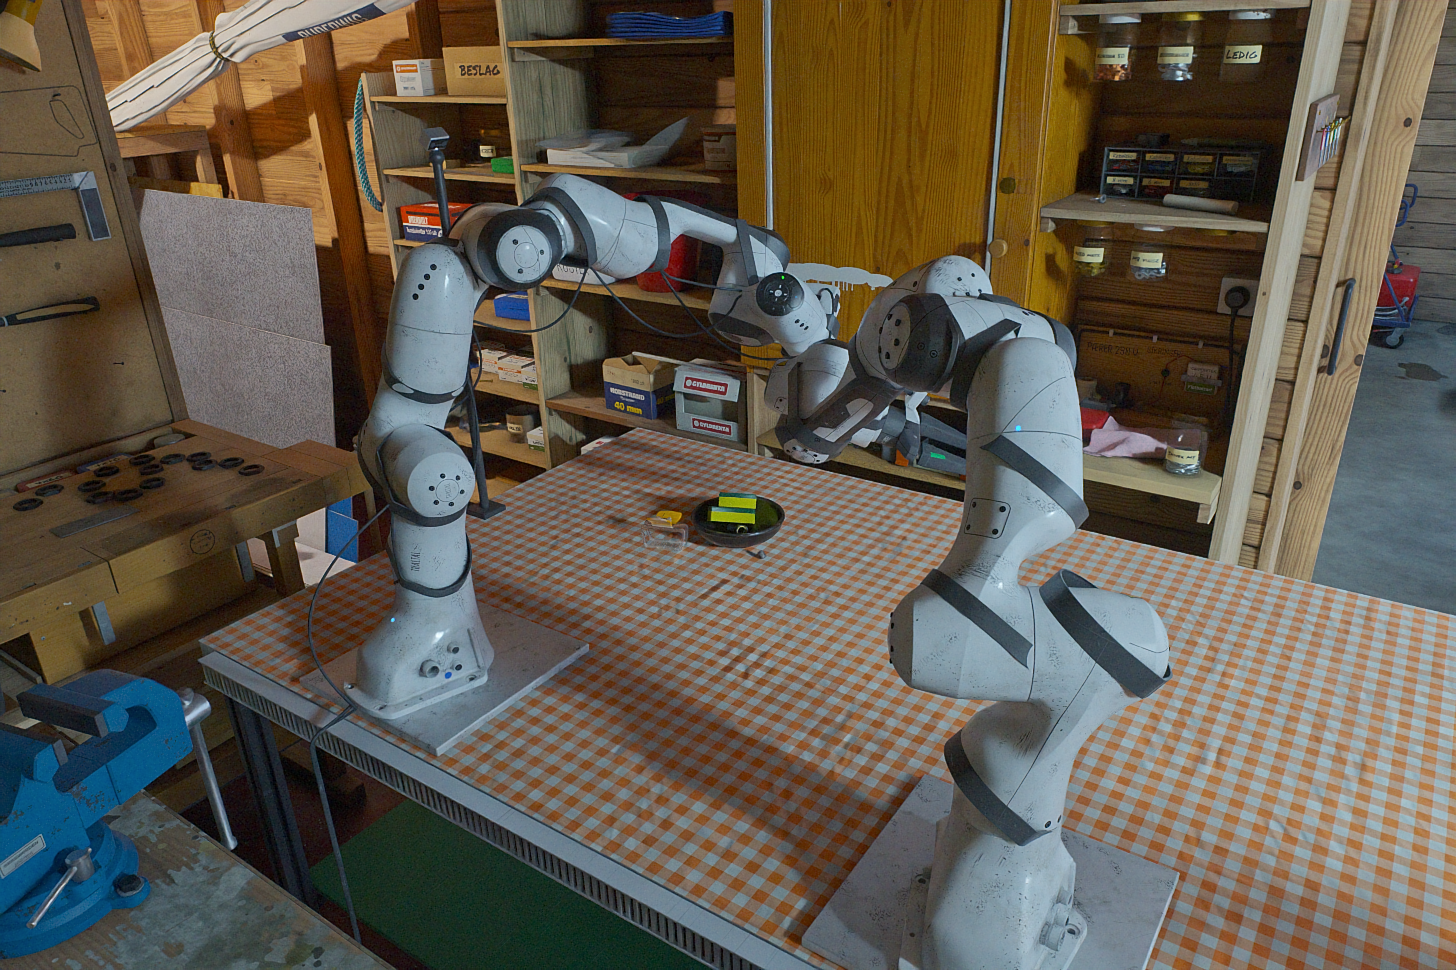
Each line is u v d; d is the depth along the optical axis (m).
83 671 2.005
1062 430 0.959
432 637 1.472
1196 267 2.072
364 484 2.332
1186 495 1.846
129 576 1.933
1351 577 3.316
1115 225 2.133
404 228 2.977
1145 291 2.145
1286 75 1.871
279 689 1.545
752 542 1.872
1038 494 0.943
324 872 1.944
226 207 3.554
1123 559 1.837
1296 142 1.627
